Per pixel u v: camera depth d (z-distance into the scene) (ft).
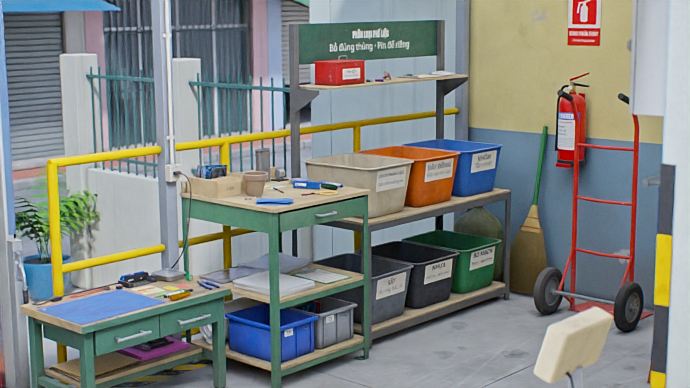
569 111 19.223
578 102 19.202
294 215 15.171
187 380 15.833
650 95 9.962
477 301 19.249
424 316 18.149
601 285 19.888
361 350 17.132
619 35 18.979
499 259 20.738
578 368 9.742
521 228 20.334
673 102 9.733
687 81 9.617
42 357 14.539
